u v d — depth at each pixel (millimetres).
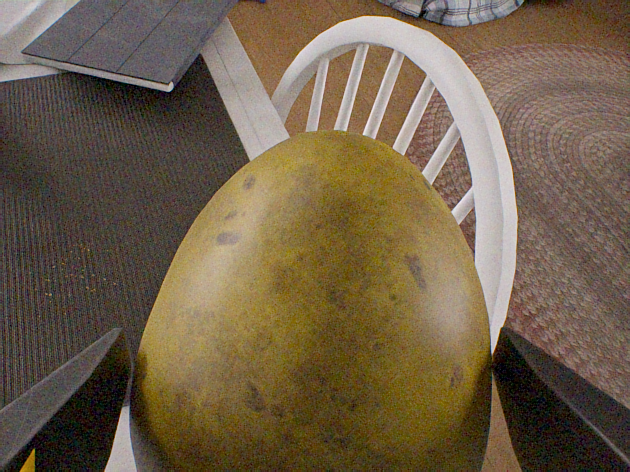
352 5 2329
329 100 1874
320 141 95
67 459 74
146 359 87
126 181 534
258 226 82
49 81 628
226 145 580
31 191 516
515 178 1673
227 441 72
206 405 74
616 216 1598
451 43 2186
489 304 424
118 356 90
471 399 80
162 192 529
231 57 694
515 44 2219
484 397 85
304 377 70
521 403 86
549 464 79
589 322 1346
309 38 2128
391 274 78
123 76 588
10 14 717
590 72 2107
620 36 2328
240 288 78
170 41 634
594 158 1765
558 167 1722
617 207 1623
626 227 1570
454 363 78
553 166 1727
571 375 80
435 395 74
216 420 73
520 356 86
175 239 492
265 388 71
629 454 64
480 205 427
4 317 428
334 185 84
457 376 78
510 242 421
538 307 1363
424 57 474
